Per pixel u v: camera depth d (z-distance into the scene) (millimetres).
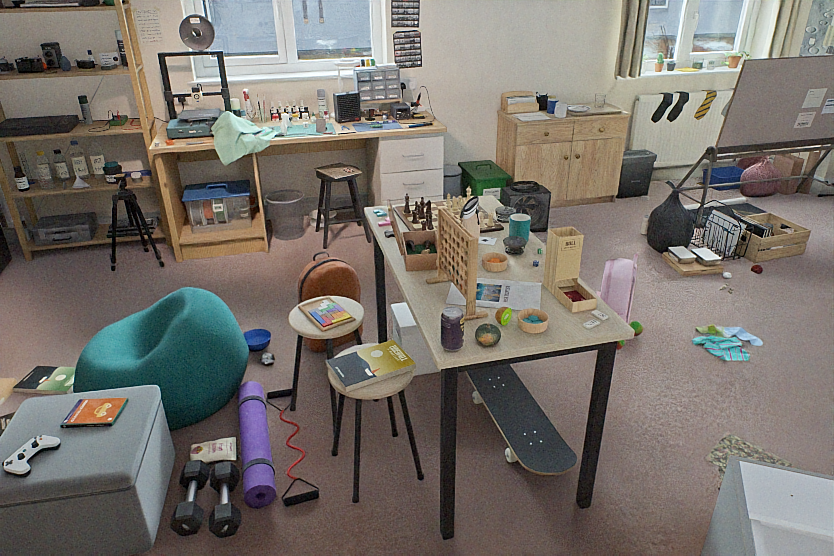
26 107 3856
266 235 4038
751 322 3215
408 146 3937
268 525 2084
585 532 2047
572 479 2256
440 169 4063
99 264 3903
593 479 2075
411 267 2123
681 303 3398
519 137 4342
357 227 4408
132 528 1921
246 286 3622
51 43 3650
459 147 4696
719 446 2398
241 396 2551
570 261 1932
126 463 1865
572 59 4610
